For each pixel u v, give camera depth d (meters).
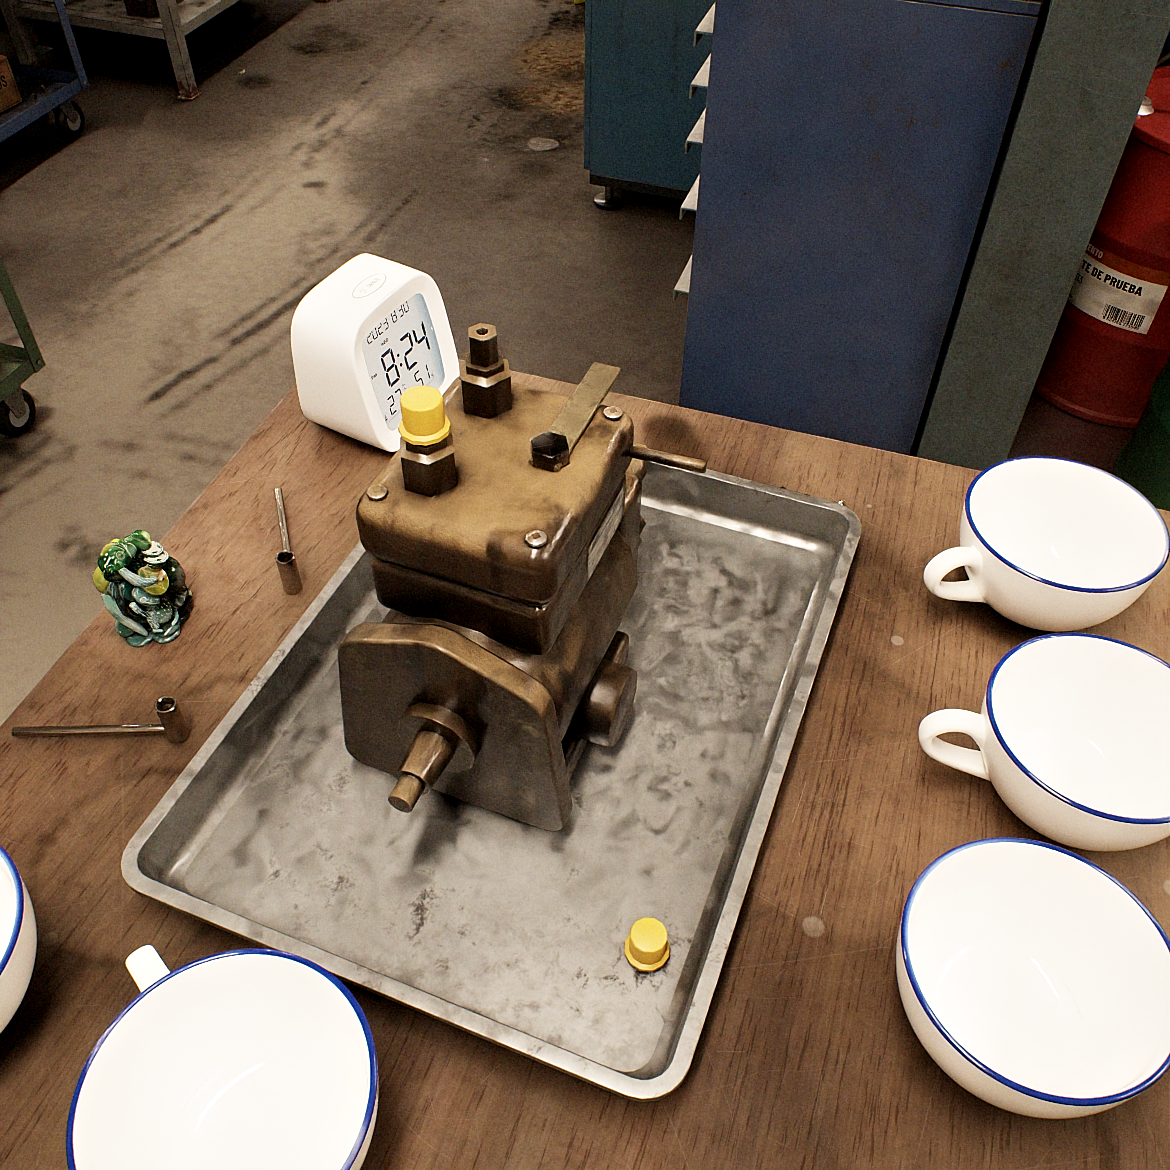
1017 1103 0.413
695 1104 0.460
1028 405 2.328
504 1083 0.465
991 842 0.474
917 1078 0.468
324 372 0.701
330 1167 0.429
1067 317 2.212
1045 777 0.563
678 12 2.473
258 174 3.005
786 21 1.606
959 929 0.496
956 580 0.669
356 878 0.528
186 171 3.013
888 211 1.752
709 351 2.047
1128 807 0.549
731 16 1.625
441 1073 0.468
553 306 2.575
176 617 0.630
